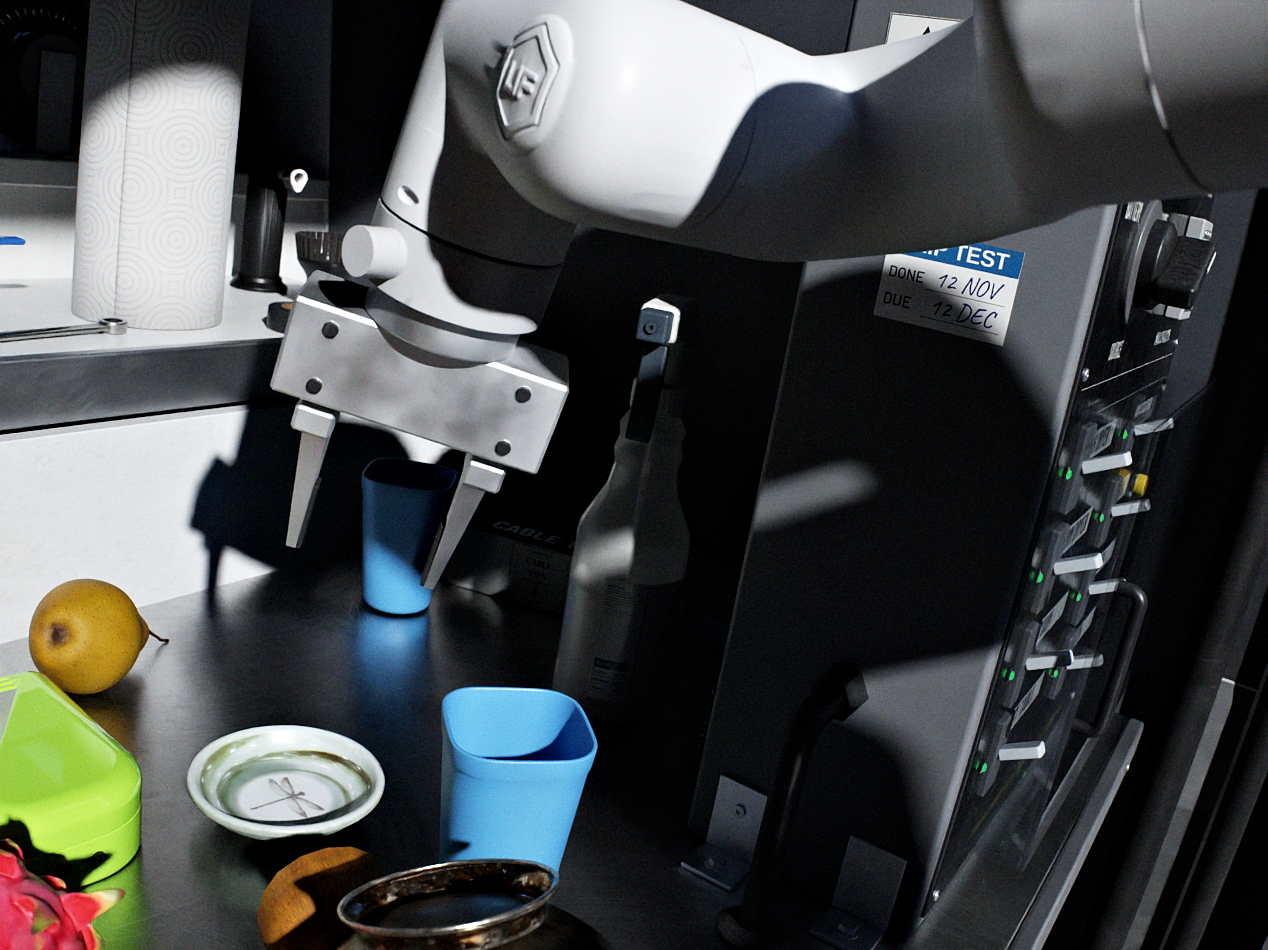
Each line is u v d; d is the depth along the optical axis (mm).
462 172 390
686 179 332
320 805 550
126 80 807
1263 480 752
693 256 1002
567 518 1065
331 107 1214
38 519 659
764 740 560
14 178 938
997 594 484
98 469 685
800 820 555
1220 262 756
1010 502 476
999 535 481
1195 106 213
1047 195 260
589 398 1110
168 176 835
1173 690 831
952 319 479
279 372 435
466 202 394
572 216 338
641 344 1058
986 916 562
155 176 831
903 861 523
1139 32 211
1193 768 846
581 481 1139
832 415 517
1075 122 231
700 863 566
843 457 516
